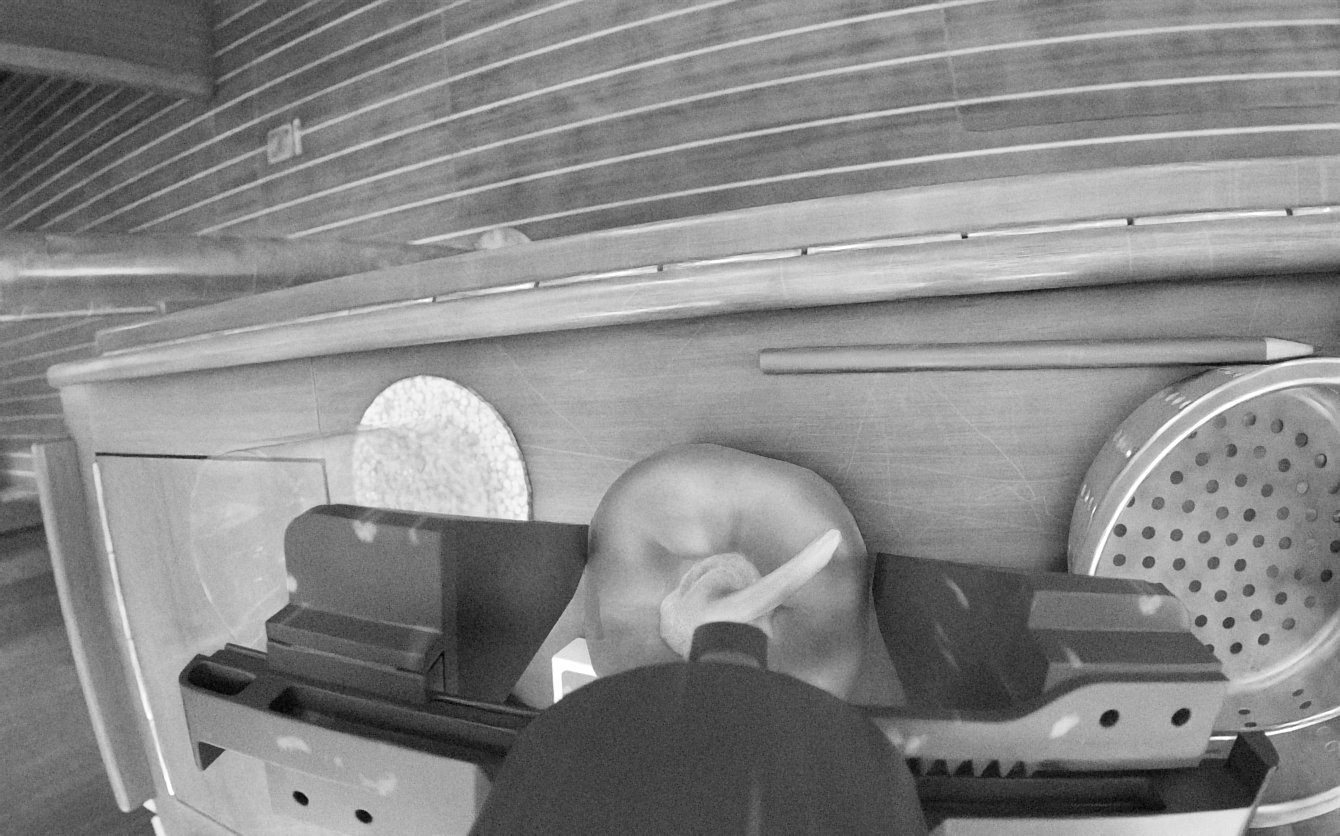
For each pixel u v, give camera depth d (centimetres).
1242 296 16.6
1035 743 8.9
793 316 22.7
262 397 34.6
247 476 35.9
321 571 12.0
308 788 11.3
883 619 16.4
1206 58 68.7
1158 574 18.2
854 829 6.1
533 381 27.2
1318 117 63.0
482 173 115.8
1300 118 64.1
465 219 118.3
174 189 155.7
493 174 114.9
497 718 10.9
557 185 110.0
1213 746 15.2
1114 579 10.2
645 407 25.3
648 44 100.9
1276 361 16.0
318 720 11.1
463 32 114.8
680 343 24.5
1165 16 70.2
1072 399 19.2
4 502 196.8
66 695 111.4
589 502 26.7
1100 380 18.7
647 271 26.6
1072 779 9.2
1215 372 16.1
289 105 135.0
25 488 217.2
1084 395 19.0
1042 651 9.3
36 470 43.3
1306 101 63.4
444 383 28.5
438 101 118.4
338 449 32.4
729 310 20.8
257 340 29.8
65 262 53.4
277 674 11.5
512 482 27.6
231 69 142.8
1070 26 75.8
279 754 10.4
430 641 11.5
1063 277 16.6
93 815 111.3
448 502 29.1
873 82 87.8
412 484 29.9
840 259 19.1
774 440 23.4
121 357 35.8
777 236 24.4
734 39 95.2
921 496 21.4
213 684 11.5
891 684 22.4
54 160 186.3
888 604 16.2
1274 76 64.9
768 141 95.0
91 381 38.3
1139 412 17.3
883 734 8.2
